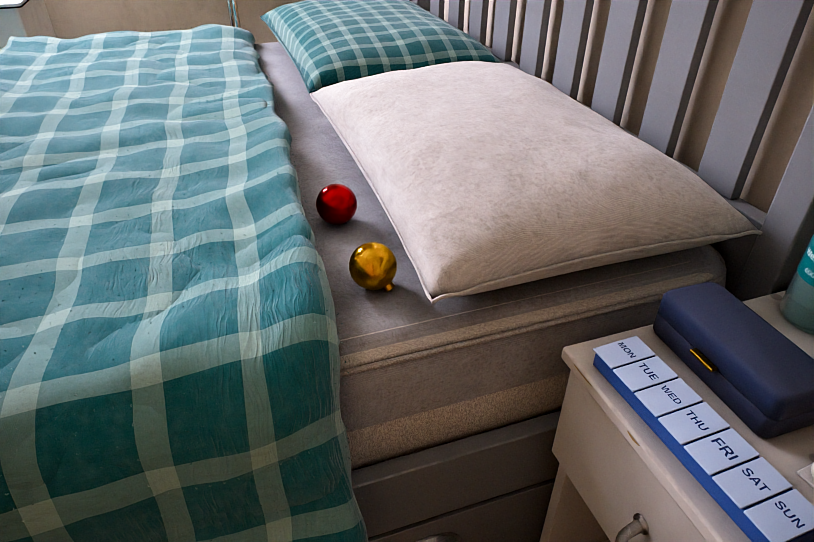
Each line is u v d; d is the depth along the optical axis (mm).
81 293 654
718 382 580
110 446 531
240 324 594
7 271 684
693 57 833
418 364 676
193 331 583
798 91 745
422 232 672
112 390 542
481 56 1256
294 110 1228
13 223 775
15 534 524
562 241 667
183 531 597
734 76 773
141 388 546
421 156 762
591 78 1140
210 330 587
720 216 720
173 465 557
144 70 1306
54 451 519
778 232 736
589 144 771
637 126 1042
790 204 713
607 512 643
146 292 656
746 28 742
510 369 735
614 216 691
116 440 532
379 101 928
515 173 721
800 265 658
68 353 574
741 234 723
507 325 698
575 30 1078
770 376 535
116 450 533
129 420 536
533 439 791
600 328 749
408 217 704
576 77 1114
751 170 834
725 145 807
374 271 689
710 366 578
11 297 648
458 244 641
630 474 586
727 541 465
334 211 816
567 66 1123
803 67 733
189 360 560
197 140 989
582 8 1046
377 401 686
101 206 816
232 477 575
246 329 590
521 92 910
